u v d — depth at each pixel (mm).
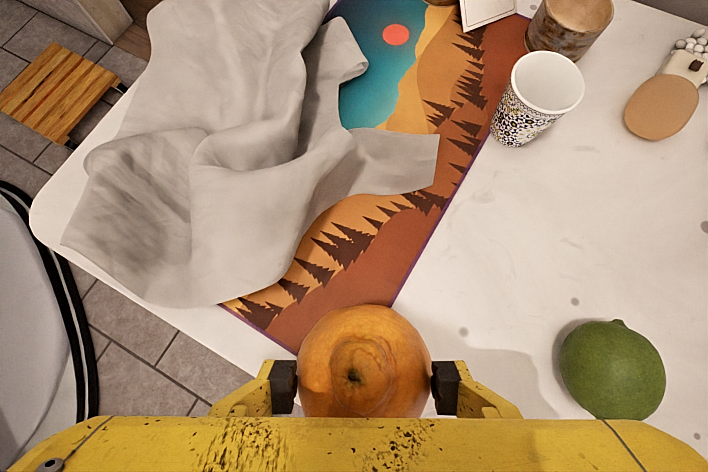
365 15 404
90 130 1246
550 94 320
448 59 383
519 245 322
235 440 110
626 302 305
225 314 311
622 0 403
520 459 103
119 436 112
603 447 106
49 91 1208
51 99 1196
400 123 361
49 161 1214
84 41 1365
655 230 323
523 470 99
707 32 387
